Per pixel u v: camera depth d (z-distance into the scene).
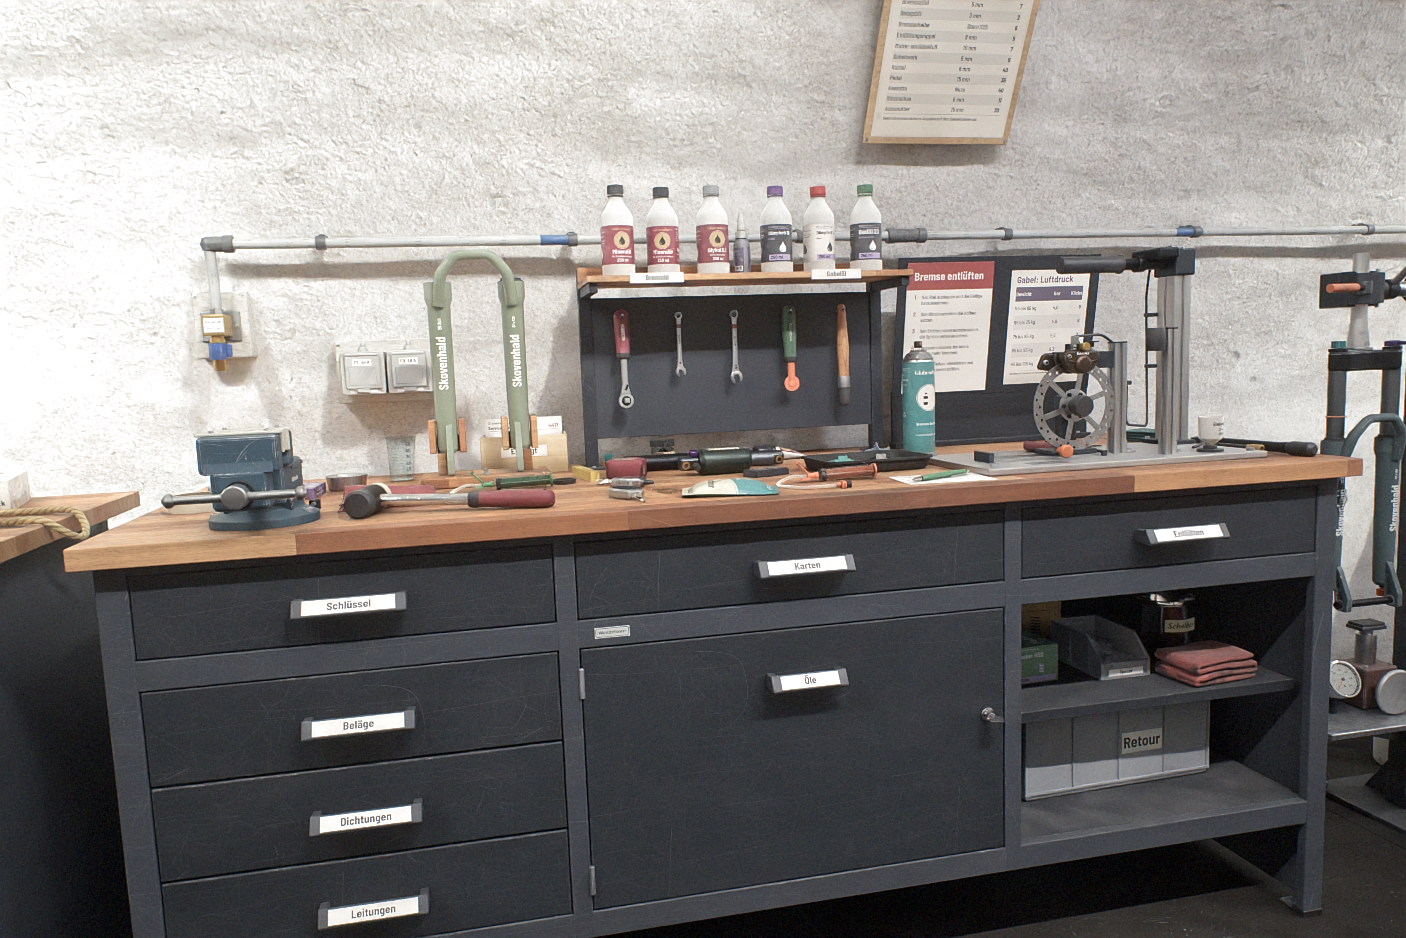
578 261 2.059
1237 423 2.529
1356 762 2.441
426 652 1.409
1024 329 2.187
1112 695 1.749
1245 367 2.494
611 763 1.486
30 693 1.482
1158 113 2.185
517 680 1.442
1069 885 1.935
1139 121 2.185
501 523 1.381
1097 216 2.264
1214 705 2.033
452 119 1.882
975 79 2.021
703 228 1.878
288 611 1.363
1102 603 2.300
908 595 1.561
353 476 1.779
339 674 1.387
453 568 1.405
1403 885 1.889
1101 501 1.618
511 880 1.472
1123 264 1.865
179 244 1.876
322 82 1.811
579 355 2.127
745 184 2.074
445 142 1.899
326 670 1.382
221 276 1.911
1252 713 1.933
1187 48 2.128
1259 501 1.684
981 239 2.230
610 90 1.923
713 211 2.072
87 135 1.774
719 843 1.537
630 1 1.849
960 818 1.624
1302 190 2.362
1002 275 2.143
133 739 1.336
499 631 1.428
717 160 2.039
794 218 2.118
